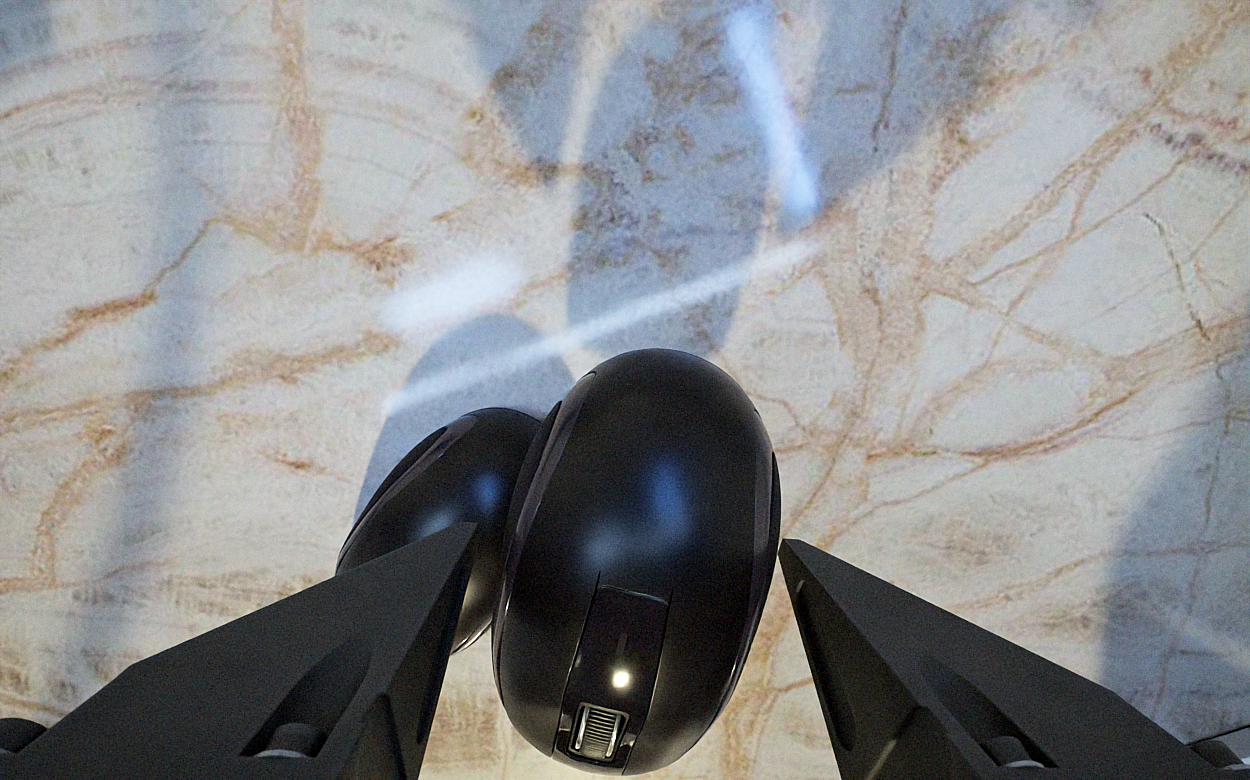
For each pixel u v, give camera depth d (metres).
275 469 0.179
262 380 0.175
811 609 0.102
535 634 0.092
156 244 0.170
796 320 0.171
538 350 0.173
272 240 0.169
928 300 0.170
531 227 0.168
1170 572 0.181
